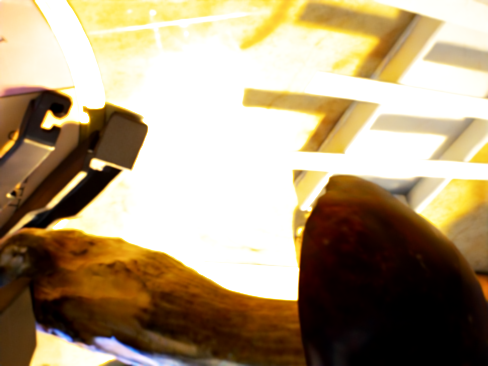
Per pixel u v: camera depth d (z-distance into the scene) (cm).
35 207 42.1
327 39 37.7
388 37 38.4
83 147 39.8
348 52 38.7
